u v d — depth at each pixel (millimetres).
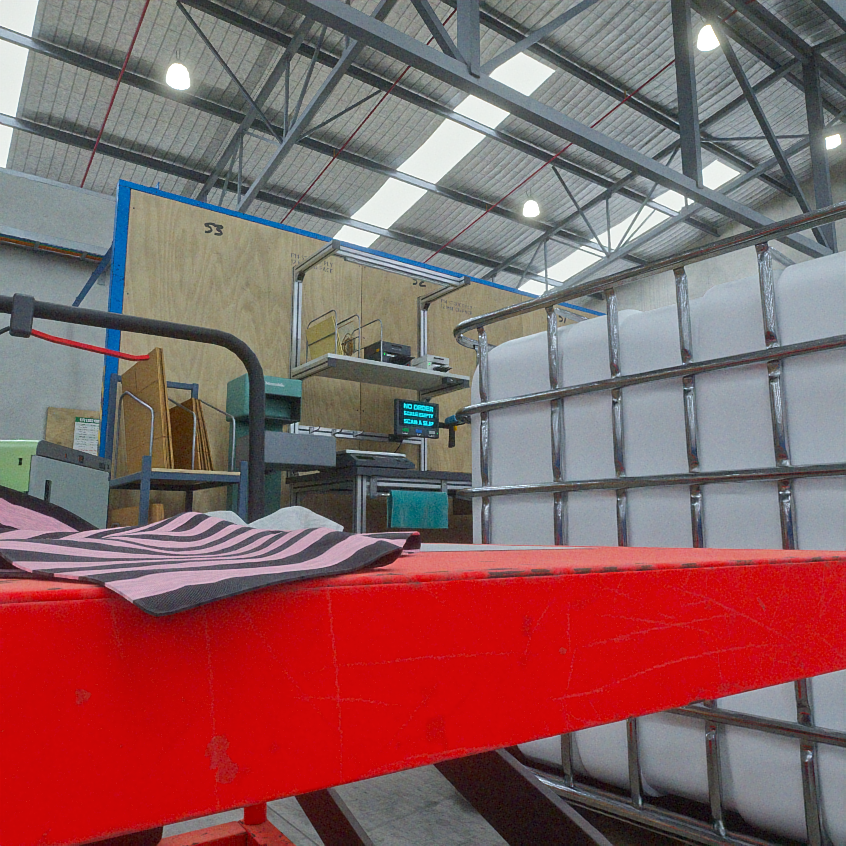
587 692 240
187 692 167
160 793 160
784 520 1173
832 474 1119
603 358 1505
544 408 1608
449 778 567
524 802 493
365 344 3707
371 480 2765
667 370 1351
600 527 1463
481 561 283
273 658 180
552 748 1506
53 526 382
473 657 215
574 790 1408
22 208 4891
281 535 273
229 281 3295
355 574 198
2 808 143
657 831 1266
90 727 154
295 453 2626
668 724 1318
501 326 4328
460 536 3914
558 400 1565
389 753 194
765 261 1245
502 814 511
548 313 1604
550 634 234
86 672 155
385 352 3301
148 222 3104
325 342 3167
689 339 1343
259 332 3352
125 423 2799
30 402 4759
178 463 2711
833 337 1140
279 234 3488
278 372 3383
